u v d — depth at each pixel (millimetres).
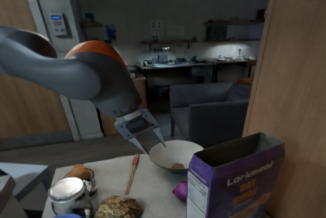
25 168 962
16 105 1908
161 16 3347
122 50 3440
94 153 2004
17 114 1950
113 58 416
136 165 752
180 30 3540
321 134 403
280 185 535
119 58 436
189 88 2013
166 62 3532
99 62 390
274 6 448
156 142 2187
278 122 501
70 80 374
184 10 3399
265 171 410
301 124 441
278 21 445
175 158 759
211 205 370
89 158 1923
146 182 663
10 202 461
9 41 413
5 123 1961
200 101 2025
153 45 3541
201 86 2031
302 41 403
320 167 418
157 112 3050
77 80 373
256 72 540
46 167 966
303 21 393
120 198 567
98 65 386
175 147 771
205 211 380
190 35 3633
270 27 468
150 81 3853
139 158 795
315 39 378
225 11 3595
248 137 434
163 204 575
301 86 424
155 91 3570
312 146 426
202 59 3885
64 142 2229
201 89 2013
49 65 373
